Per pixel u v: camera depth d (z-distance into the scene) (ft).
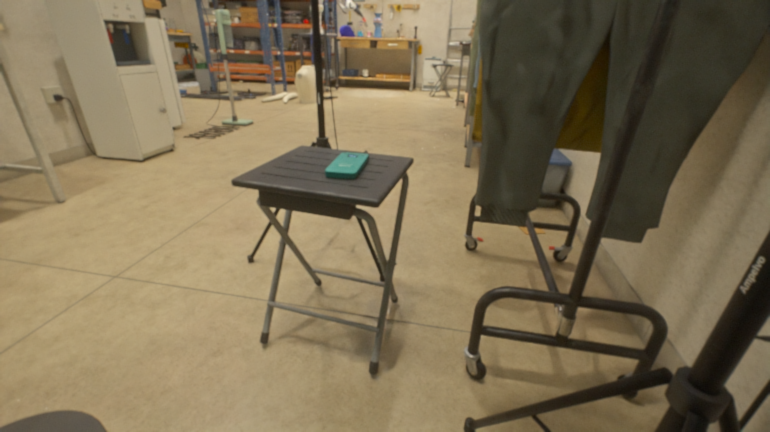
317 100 3.602
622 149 1.869
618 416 2.510
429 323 3.302
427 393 2.638
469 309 3.491
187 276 3.862
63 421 2.339
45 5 6.550
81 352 2.900
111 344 2.984
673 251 2.904
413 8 19.387
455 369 2.840
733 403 1.094
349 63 21.423
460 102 16.233
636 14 2.139
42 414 2.381
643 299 3.250
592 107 2.528
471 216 4.244
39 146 5.087
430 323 3.302
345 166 2.463
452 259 4.299
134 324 3.198
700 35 2.088
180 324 3.212
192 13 21.940
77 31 6.320
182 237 4.615
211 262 4.115
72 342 2.993
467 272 4.060
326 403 2.545
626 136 1.839
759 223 2.142
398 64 20.915
